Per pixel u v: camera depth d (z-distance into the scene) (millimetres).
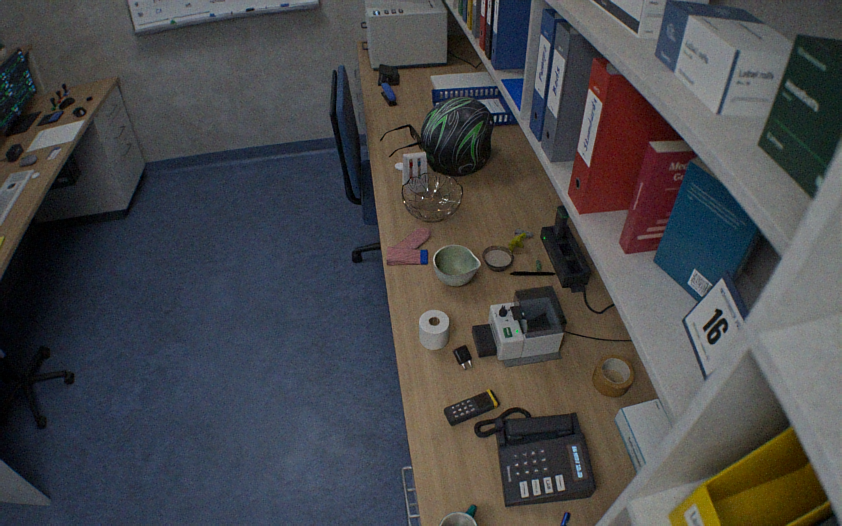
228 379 2189
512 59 1551
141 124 3048
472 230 1745
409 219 1785
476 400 1263
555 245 1621
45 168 2088
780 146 566
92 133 2536
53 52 2572
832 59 453
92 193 2795
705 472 618
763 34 654
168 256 2738
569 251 1623
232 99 3069
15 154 2137
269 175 3262
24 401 2032
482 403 1256
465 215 1800
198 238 2842
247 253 2753
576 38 992
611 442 1198
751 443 580
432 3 2586
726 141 610
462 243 1700
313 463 1925
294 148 3392
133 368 2208
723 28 651
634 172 1014
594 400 1284
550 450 1140
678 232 887
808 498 594
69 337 2318
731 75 617
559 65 1061
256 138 3291
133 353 2268
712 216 804
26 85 2430
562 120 1128
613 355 1325
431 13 2453
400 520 1770
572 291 1547
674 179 869
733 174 557
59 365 2193
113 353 2262
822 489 584
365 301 2517
